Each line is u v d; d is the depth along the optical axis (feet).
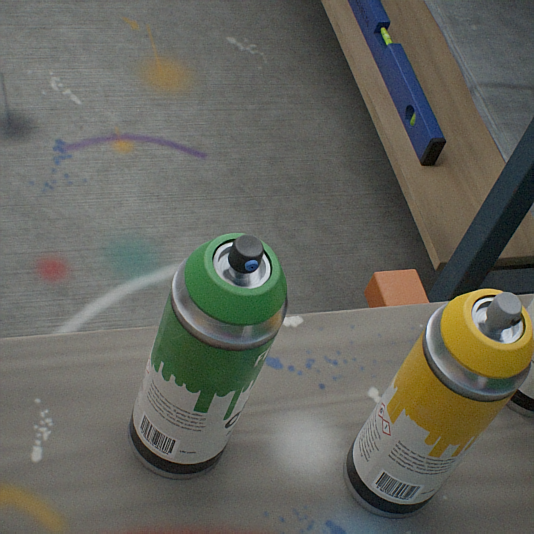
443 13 6.301
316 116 6.557
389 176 6.415
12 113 6.001
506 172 4.692
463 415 2.235
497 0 6.517
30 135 5.941
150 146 6.105
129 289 5.518
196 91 6.438
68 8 6.593
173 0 6.859
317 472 2.608
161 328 2.231
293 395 2.717
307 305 5.732
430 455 2.359
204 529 2.454
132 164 5.998
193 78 6.495
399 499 2.510
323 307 5.749
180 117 6.287
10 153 5.839
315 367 2.781
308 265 5.887
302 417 2.687
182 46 6.633
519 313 2.126
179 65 6.531
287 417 2.676
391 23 6.175
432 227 5.338
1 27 6.368
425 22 6.257
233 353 2.131
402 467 2.418
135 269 5.601
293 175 6.236
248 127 6.369
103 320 5.379
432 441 2.320
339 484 2.603
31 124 5.987
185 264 2.161
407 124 5.673
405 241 6.153
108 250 5.628
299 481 2.583
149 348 2.695
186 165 6.087
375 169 6.421
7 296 5.323
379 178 6.386
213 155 6.178
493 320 2.141
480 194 5.551
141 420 2.426
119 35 6.560
